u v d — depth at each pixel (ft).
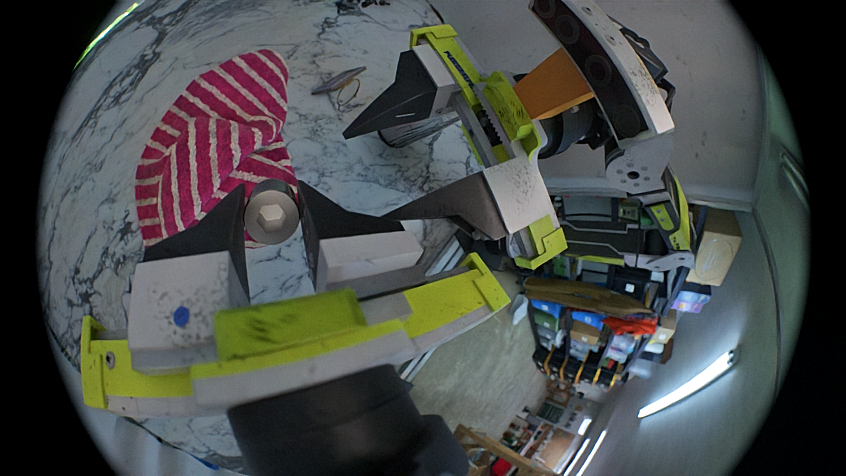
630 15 0.495
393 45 1.207
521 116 0.331
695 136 0.715
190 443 0.435
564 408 19.667
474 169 1.865
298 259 1.048
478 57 1.603
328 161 1.093
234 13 0.482
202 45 0.447
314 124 1.007
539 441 16.696
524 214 0.375
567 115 0.350
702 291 2.592
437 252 1.608
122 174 0.323
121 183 0.327
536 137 0.341
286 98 0.837
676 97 0.669
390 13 1.126
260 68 0.676
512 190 0.371
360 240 0.253
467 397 7.727
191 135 0.469
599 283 7.472
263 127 0.704
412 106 0.392
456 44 0.391
